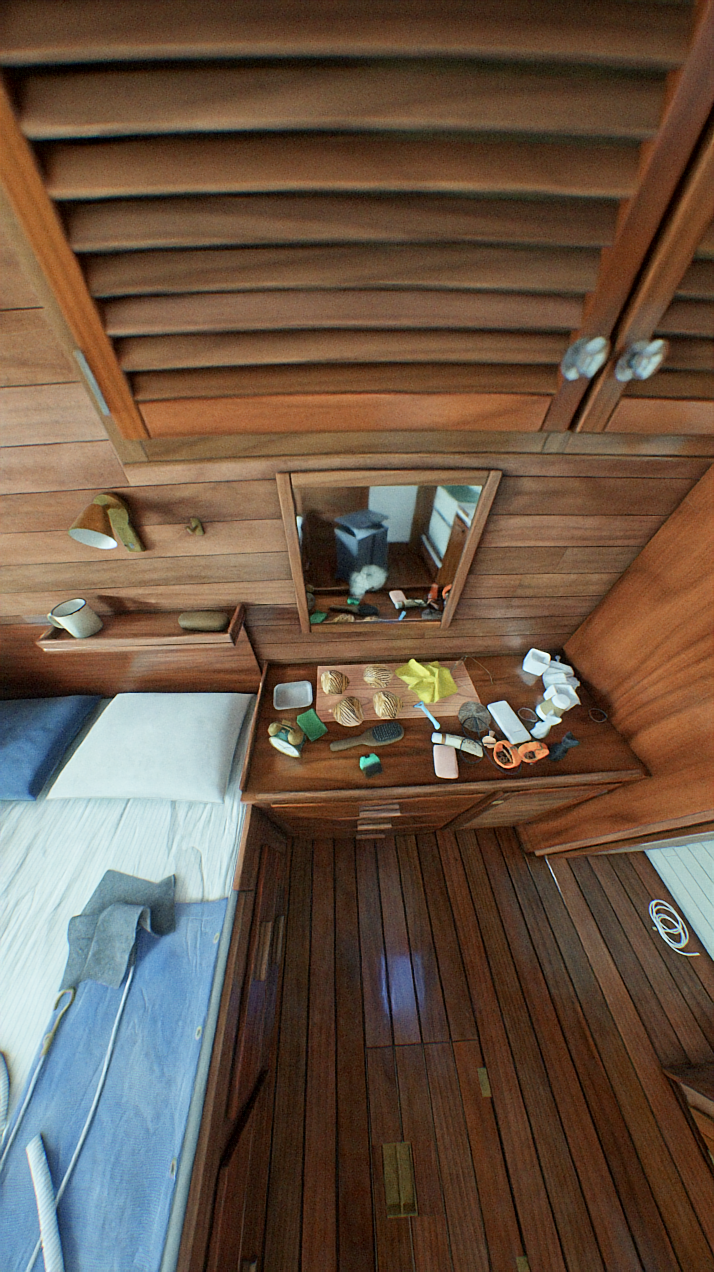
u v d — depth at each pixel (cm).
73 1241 37.9
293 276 22.9
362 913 114.7
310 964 104.1
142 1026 53.0
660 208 20.4
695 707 62.9
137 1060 50.1
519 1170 72.9
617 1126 77.1
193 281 22.8
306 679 99.0
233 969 61.7
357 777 74.7
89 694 112.4
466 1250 65.3
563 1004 94.8
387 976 101.7
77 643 71.5
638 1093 80.9
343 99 17.3
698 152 19.1
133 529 64.0
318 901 117.7
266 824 96.0
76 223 20.5
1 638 86.7
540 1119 78.6
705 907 103.3
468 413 30.4
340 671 101.3
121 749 84.0
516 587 82.5
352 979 101.0
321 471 56.4
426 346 26.7
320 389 28.6
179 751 83.8
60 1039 51.4
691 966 100.1
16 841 76.8
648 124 17.9
